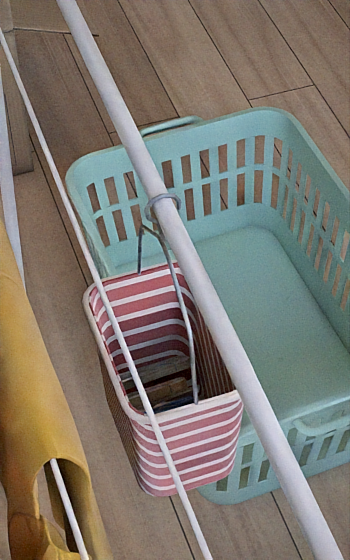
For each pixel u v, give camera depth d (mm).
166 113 2233
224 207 2066
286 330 1876
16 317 754
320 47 2362
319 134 2189
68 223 2045
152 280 1013
